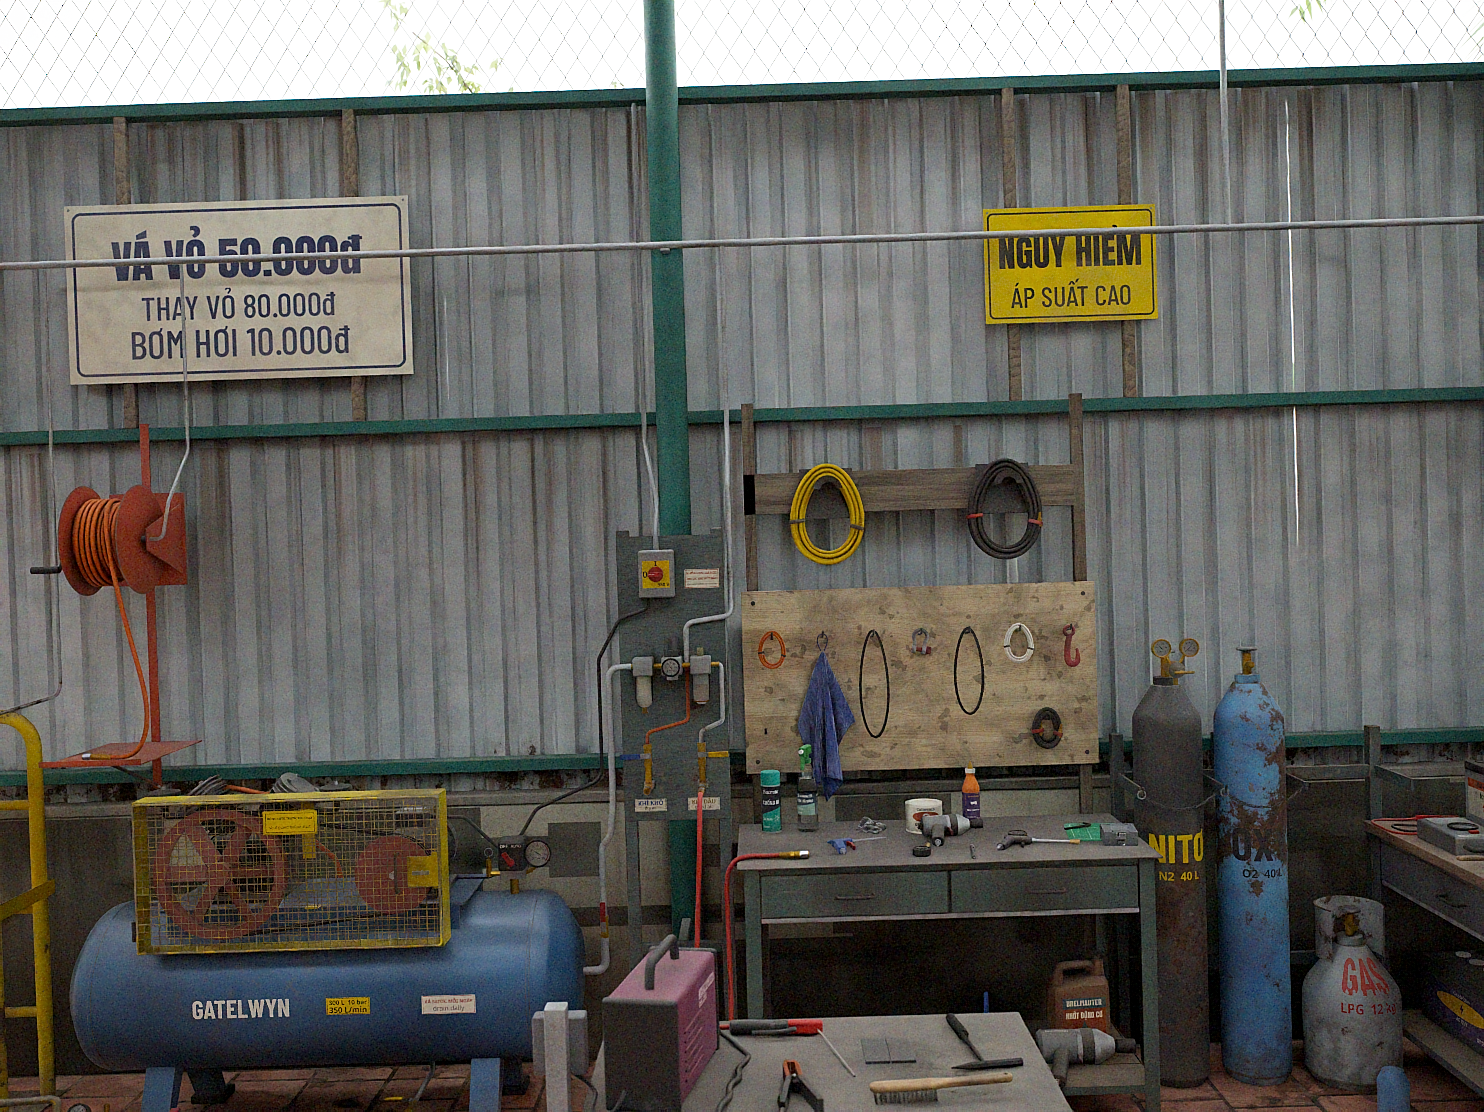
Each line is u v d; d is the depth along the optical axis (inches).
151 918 154.74
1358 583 186.37
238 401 186.36
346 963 157.23
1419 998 184.14
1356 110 185.33
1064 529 187.16
